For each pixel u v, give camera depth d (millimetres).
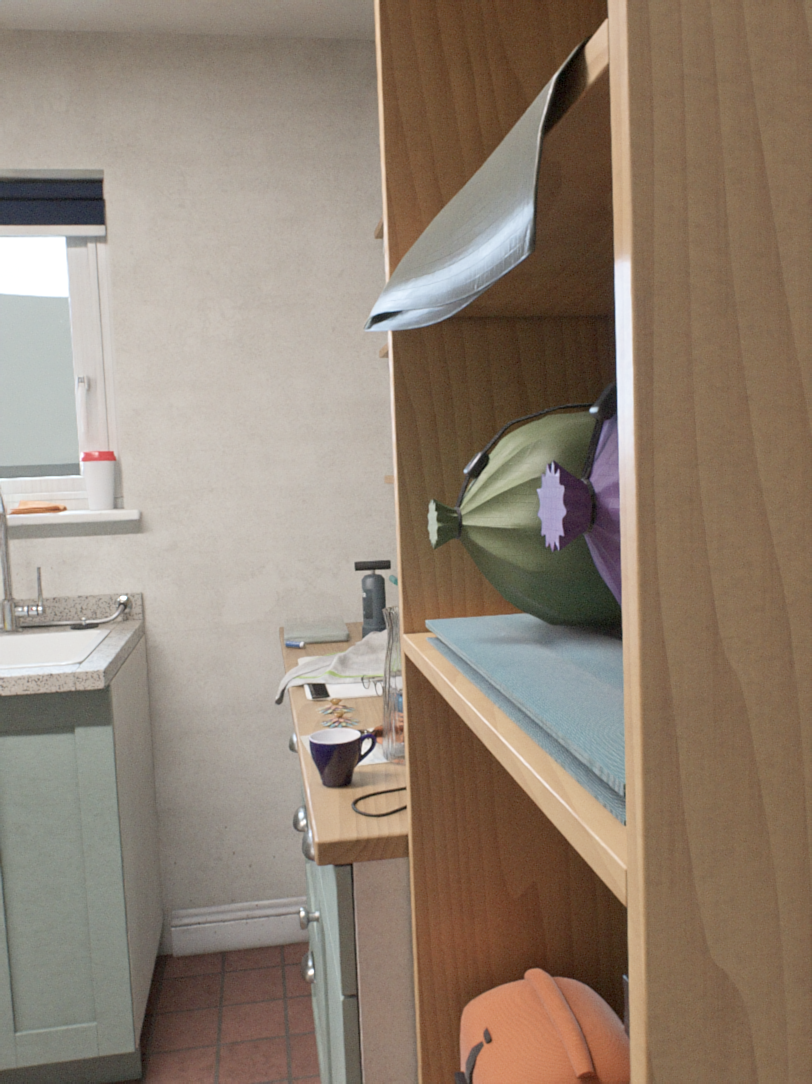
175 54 2266
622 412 360
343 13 2198
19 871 1787
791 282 355
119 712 1879
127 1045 1842
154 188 2281
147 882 2151
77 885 1809
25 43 2209
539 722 550
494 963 998
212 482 2357
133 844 1968
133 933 1899
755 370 355
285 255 2344
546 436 731
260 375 2357
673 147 343
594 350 965
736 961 373
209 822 2420
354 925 1031
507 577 749
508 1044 850
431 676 803
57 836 1796
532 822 993
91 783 1792
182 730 2391
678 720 361
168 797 2398
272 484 2382
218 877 2435
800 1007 379
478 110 927
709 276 349
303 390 2377
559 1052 824
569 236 623
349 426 2403
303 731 1401
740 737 366
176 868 2415
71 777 1792
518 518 718
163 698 2378
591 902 1011
